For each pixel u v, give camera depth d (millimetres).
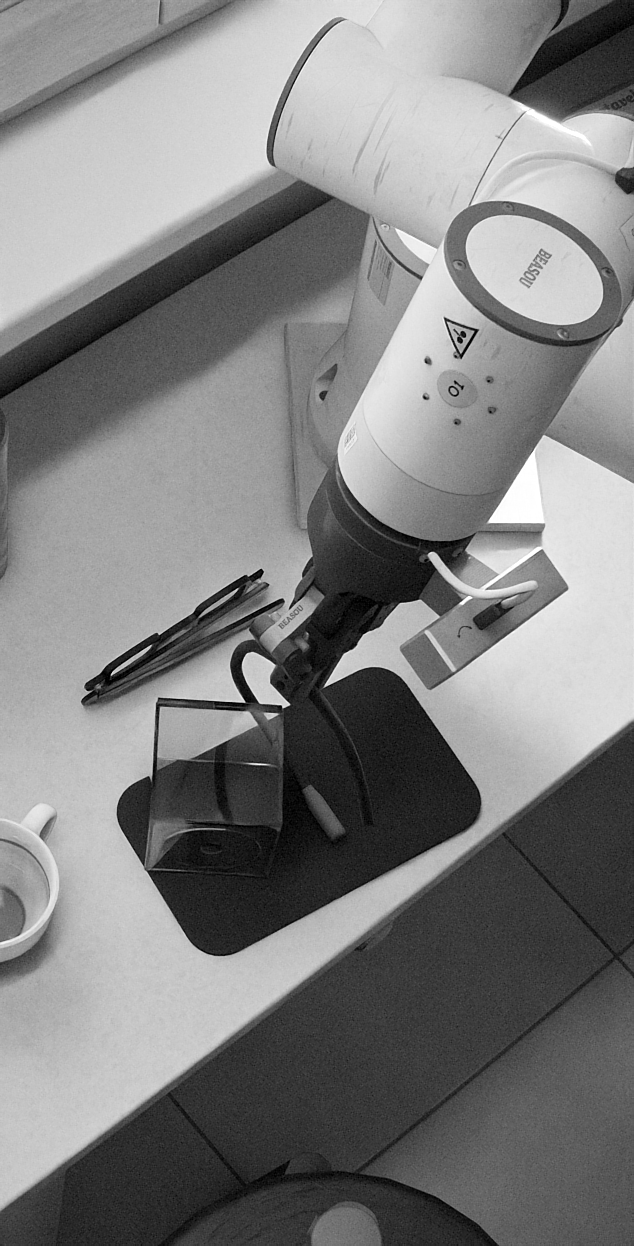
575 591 1324
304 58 897
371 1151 1903
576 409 1176
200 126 1199
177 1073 1162
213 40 1235
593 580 1329
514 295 795
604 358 1157
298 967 1195
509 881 2039
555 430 1201
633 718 1282
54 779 1247
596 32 1591
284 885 1217
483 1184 1890
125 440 1367
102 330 1438
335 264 1447
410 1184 1889
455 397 824
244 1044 1950
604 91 1543
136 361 1399
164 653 1274
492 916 2021
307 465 1351
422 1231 1421
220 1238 1415
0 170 1177
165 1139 1903
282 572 1323
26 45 1112
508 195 865
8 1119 1146
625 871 2048
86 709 1271
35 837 1160
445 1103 1928
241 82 1218
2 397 1416
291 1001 1972
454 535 897
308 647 970
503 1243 1863
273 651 960
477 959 1999
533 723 1277
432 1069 1943
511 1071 1945
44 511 1338
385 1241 1418
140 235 1157
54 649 1290
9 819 1234
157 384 1390
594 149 878
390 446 866
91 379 1390
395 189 898
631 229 859
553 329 790
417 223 906
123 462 1359
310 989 1979
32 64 1129
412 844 1232
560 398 830
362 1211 1224
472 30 899
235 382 1393
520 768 1262
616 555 1339
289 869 1222
